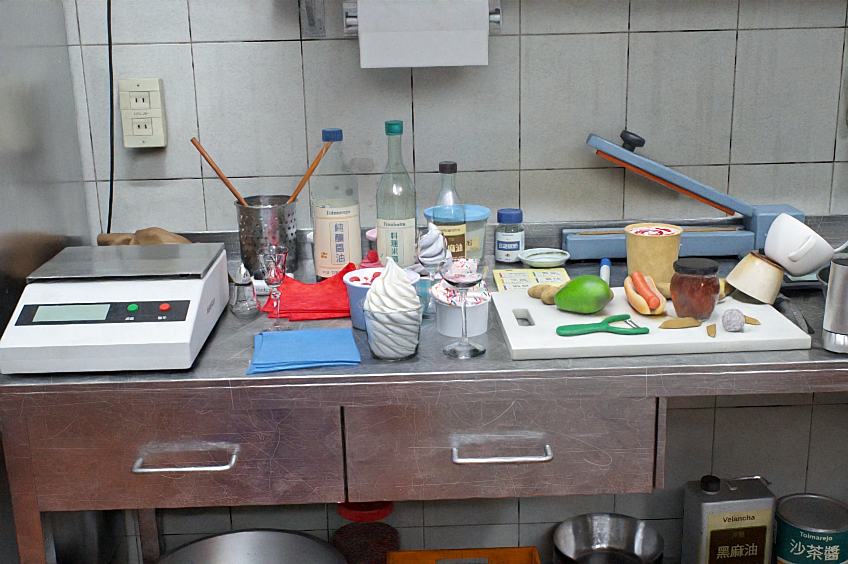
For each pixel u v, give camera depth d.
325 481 1.408
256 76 1.882
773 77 1.904
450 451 1.400
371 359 1.413
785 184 1.960
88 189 1.933
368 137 1.917
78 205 1.868
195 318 1.408
